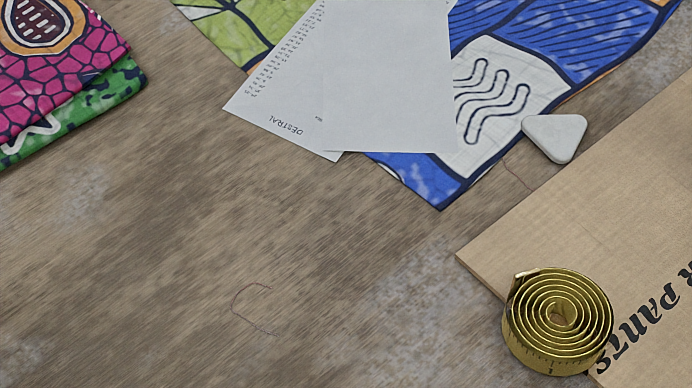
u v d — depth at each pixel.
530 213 0.561
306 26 0.644
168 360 0.511
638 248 0.549
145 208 0.564
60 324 0.522
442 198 0.570
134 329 0.521
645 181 0.575
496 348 0.518
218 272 0.541
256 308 0.529
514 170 0.583
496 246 0.548
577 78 0.623
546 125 0.593
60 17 0.627
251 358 0.512
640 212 0.563
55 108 0.595
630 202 0.566
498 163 0.586
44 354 0.512
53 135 0.584
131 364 0.509
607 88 0.621
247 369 0.509
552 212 0.562
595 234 0.554
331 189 0.573
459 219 0.563
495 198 0.572
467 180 0.577
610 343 0.516
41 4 0.633
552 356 0.494
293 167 0.582
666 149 0.589
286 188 0.573
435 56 0.631
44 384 0.502
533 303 0.524
